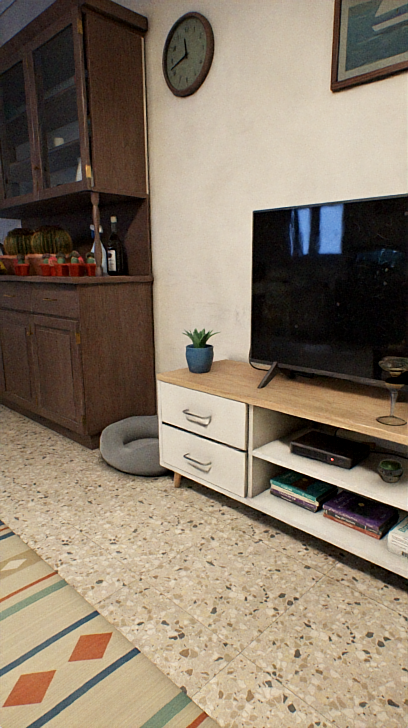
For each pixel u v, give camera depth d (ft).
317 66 5.293
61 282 7.039
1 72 8.180
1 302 9.116
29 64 7.466
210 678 3.419
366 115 4.994
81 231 9.197
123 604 4.173
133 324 7.833
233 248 6.613
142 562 4.766
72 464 7.143
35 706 3.186
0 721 3.081
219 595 4.283
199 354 5.927
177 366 7.916
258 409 5.111
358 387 5.325
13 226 11.529
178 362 7.880
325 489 5.106
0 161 8.797
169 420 6.025
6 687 3.331
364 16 4.813
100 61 6.691
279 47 5.592
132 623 3.950
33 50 7.317
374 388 5.278
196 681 3.395
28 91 7.626
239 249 6.538
